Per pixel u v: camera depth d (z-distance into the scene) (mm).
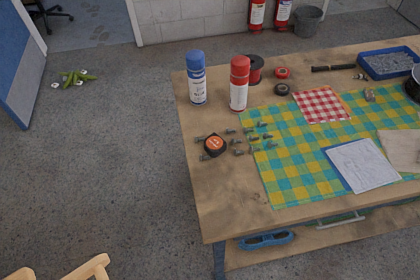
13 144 2084
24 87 2219
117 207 1756
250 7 2661
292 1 2815
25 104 2191
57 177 1900
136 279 1498
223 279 1479
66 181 1879
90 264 760
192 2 2603
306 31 2816
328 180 860
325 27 2994
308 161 904
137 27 2671
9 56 2086
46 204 1778
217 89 1128
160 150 2024
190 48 2801
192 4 2618
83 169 1936
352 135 967
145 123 2189
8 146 2073
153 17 2635
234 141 934
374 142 946
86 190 1834
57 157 2003
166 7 2588
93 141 2087
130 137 2104
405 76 1156
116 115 2248
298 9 2841
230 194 839
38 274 1522
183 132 992
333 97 1078
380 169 877
